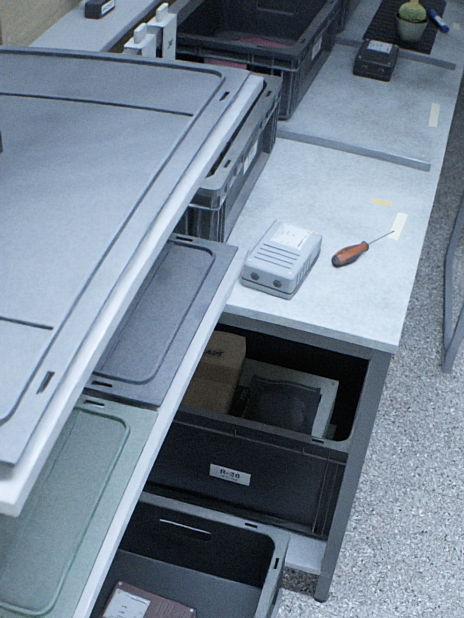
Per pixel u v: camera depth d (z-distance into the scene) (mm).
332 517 1870
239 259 1162
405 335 2498
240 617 1790
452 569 2090
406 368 2427
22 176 773
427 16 2057
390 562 2085
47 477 921
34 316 670
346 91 1753
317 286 1379
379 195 1537
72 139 813
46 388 630
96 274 701
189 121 833
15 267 700
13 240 719
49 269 701
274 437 1689
